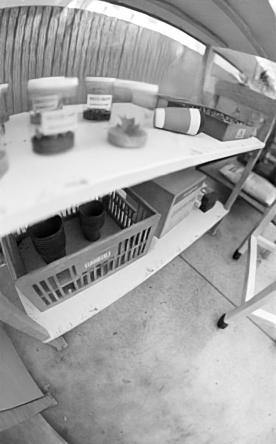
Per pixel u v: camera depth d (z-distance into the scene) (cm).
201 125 34.6
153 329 62.3
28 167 18.2
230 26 29.5
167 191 56.3
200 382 47.3
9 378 24.0
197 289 78.2
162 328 63.0
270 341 59.9
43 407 25.5
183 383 46.9
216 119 39.1
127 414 36.0
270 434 21.0
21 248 53.6
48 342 38.7
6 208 13.2
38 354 45.5
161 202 60.2
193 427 32.3
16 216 13.5
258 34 26.5
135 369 49.6
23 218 14.2
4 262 67.7
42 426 18.1
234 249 101.1
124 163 21.9
